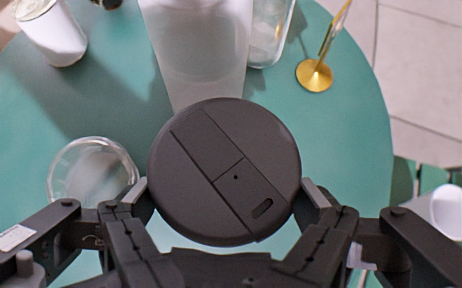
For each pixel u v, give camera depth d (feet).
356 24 3.133
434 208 0.645
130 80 1.141
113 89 1.131
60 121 1.079
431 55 2.270
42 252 0.214
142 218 0.333
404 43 2.583
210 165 0.352
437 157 1.524
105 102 1.093
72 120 1.068
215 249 0.566
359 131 0.644
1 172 0.950
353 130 0.656
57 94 1.196
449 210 0.563
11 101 1.237
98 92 1.142
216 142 0.376
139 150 0.891
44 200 0.824
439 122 1.731
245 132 0.374
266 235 0.253
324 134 0.694
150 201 0.377
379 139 0.592
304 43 0.976
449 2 2.576
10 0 3.493
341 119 0.701
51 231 0.236
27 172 0.928
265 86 0.911
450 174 0.758
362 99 0.712
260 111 0.391
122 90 1.114
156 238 0.641
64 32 1.193
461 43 2.118
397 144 1.853
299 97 0.825
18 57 1.469
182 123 0.421
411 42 2.538
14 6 1.206
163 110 0.986
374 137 0.605
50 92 1.216
